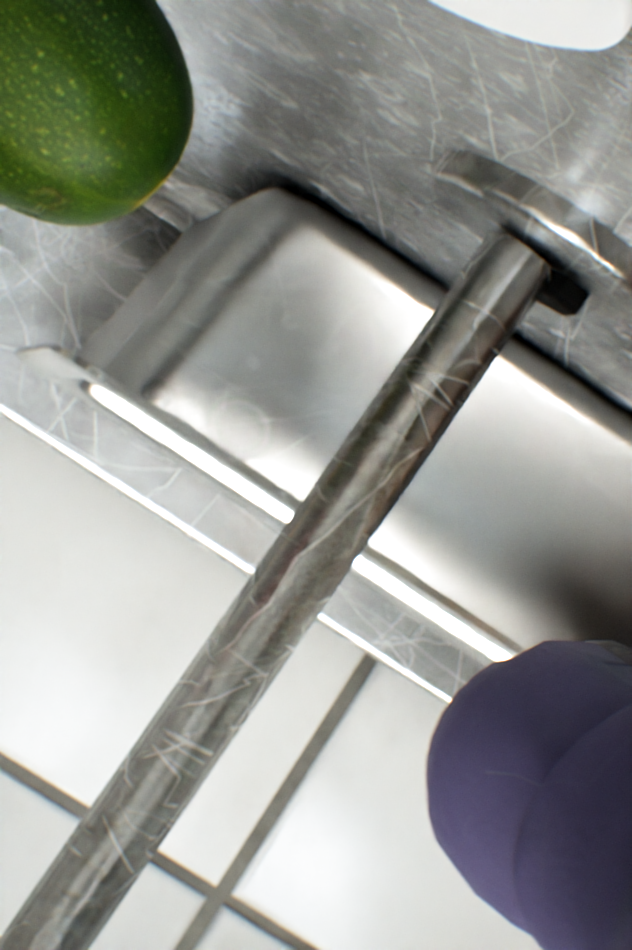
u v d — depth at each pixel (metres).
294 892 0.785
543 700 0.104
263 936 0.785
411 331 0.579
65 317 0.747
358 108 0.468
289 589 0.443
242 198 0.655
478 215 0.457
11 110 0.418
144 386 0.564
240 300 0.570
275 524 0.708
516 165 0.434
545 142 0.407
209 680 0.442
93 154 0.424
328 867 0.787
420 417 0.447
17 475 0.766
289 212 0.576
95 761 0.773
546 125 0.397
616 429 0.591
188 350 0.566
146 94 0.424
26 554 0.767
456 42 0.383
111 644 0.773
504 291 0.449
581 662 0.107
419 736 0.790
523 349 0.588
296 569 0.443
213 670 0.442
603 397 0.596
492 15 0.318
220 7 0.459
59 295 0.746
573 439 0.586
